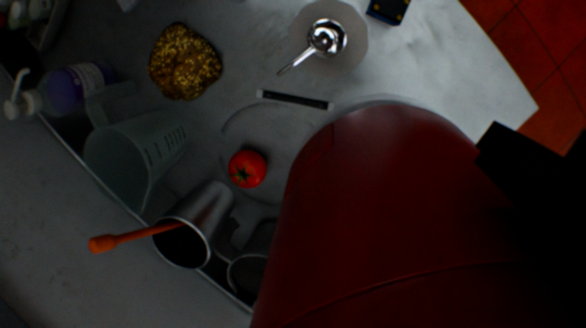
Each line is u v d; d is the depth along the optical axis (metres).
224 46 0.443
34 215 0.347
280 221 0.083
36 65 0.486
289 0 0.403
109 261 0.393
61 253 0.346
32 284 0.289
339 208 0.059
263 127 0.478
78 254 0.364
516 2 1.000
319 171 0.081
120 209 0.465
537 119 1.147
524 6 0.997
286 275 0.053
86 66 0.437
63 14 0.462
